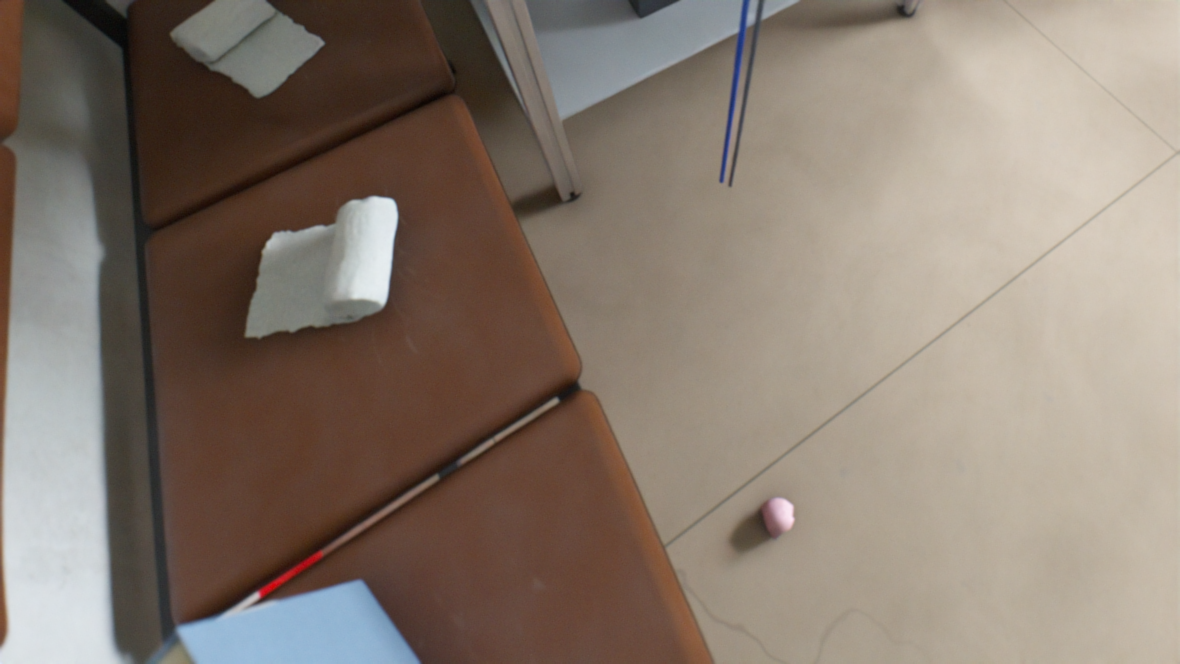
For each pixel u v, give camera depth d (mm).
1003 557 863
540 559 536
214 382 618
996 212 1145
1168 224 1126
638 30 1116
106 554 562
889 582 850
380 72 829
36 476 532
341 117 790
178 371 625
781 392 983
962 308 1050
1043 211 1144
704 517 893
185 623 521
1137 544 870
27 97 725
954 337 1024
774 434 950
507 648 504
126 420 652
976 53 1348
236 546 545
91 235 723
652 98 1298
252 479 572
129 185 832
